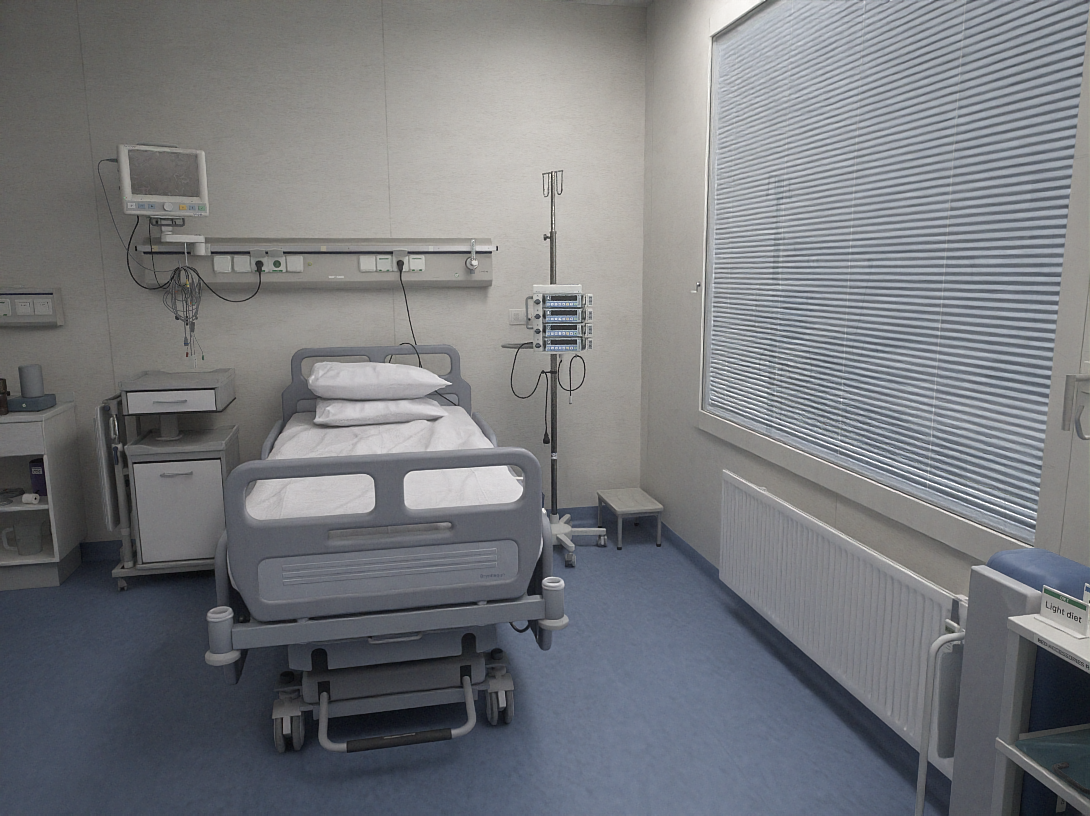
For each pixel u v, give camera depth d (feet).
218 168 13.136
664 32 13.447
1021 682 4.750
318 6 13.058
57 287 12.914
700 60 12.086
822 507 9.311
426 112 13.692
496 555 7.486
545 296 12.954
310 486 8.686
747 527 10.550
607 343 15.079
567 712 8.901
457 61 13.664
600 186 14.555
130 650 10.433
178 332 13.419
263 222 13.421
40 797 7.516
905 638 7.454
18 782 7.740
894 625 7.606
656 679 9.605
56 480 12.405
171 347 13.434
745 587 10.691
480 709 8.974
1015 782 5.067
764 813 7.228
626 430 15.453
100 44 12.481
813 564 8.973
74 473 13.160
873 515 8.361
